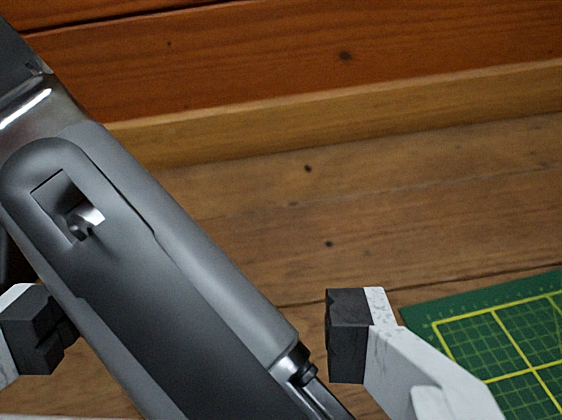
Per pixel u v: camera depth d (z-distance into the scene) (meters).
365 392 0.265
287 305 0.326
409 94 0.453
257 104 0.449
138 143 0.459
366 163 0.456
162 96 0.444
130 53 0.406
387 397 0.080
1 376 0.089
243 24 0.399
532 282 0.310
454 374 0.067
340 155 0.474
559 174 0.406
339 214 0.397
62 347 0.098
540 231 0.352
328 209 0.405
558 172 0.409
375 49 0.432
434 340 0.284
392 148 0.473
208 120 0.448
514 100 0.474
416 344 0.075
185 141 0.465
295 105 0.447
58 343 0.096
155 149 0.468
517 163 0.427
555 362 0.262
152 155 0.473
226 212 0.419
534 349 0.270
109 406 0.277
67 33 0.386
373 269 0.342
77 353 0.311
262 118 0.454
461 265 0.334
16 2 0.361
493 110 0.481
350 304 0.089
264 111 0.448
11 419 0.053
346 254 0.357
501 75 0.448
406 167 0.443
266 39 0.412
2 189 0.083
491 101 0.471
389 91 0.447
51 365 0.093
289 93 0.459
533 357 0.266
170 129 0.451
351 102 0.452
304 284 0.338
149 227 0.084
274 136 0.473
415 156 0.456
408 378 0.072
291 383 0.084
